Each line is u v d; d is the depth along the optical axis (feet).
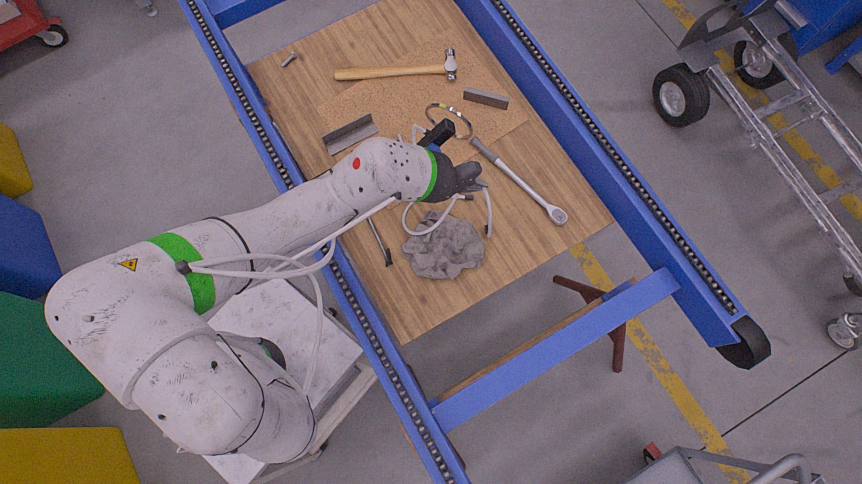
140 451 6.001
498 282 3.894
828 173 6.863
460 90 4.385
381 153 2.675
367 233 4.030
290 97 4.408
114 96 7.436
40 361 5.364
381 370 3.405
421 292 3.883
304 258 2.881
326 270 3.615
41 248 6.492
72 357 5.917
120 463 5.733
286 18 7.784
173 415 1.772
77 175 7.073
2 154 6.676
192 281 2.124
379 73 4.382
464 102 4.350
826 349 6.191
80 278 1.901
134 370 1.778
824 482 3.324
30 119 7.350
